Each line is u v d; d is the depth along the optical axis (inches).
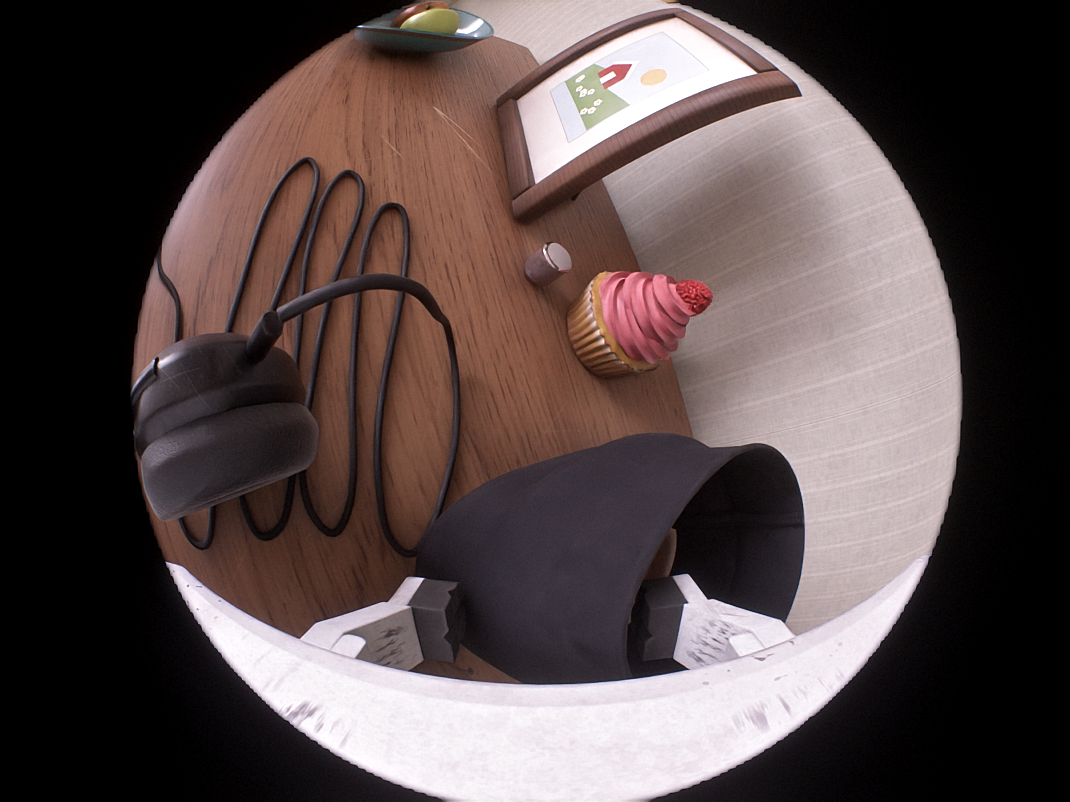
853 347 7.44
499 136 8.97
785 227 8.31
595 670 2.47
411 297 6.23
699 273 10.88
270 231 4.60
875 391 7.03
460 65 8.95
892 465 6.62
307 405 4.59
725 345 10.66
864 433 7.41
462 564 3.85
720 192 9.60
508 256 7.95
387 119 6.61
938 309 4.58
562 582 3.09
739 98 4.42
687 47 5.04
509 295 7.68
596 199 11.10
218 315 3.86
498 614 3.29
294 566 3.93
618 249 10.97
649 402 9.85
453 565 3.97
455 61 8.86
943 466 4.74
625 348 7.48
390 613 2.59
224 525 3.36
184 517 2.85
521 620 3.17
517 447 6.89
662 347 7.54
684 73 5.29
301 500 4.30
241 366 2.18
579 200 10.43
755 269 9.40
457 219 7.29
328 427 4.84
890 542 6.41
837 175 6.36
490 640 3.30
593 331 7.65
